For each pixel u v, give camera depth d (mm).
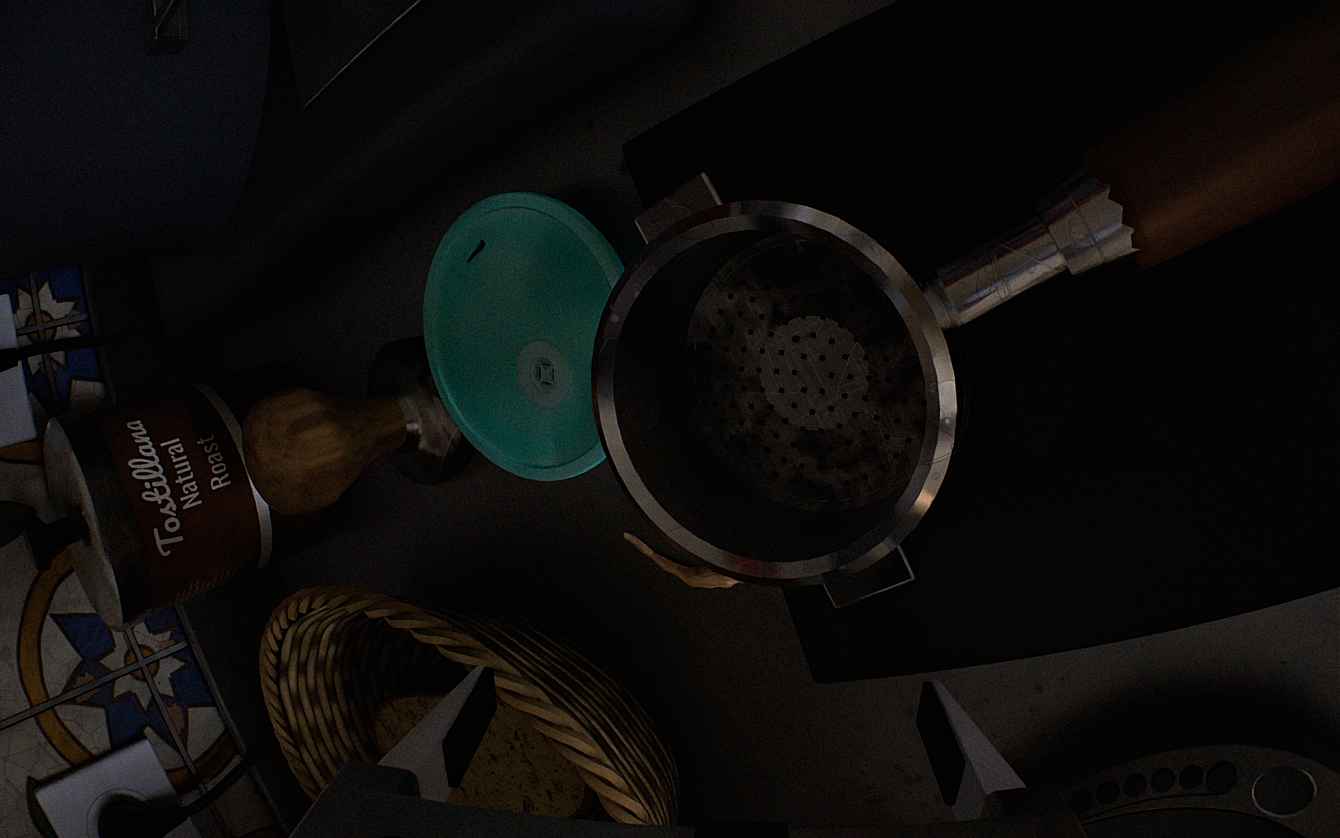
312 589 275
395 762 128
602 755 211
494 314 243
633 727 252
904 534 129
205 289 297
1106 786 162
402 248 292
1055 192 127
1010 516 183
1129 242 120
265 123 245
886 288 122
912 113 174
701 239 136
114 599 255
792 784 249
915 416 154
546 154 243
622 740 239
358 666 353
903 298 120
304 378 354
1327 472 134
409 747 133
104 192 215
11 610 302
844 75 180
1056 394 170
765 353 167
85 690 326
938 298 128
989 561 189
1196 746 149
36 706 299
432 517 320
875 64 175
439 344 260
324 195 235
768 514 165
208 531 289
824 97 185
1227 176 107
